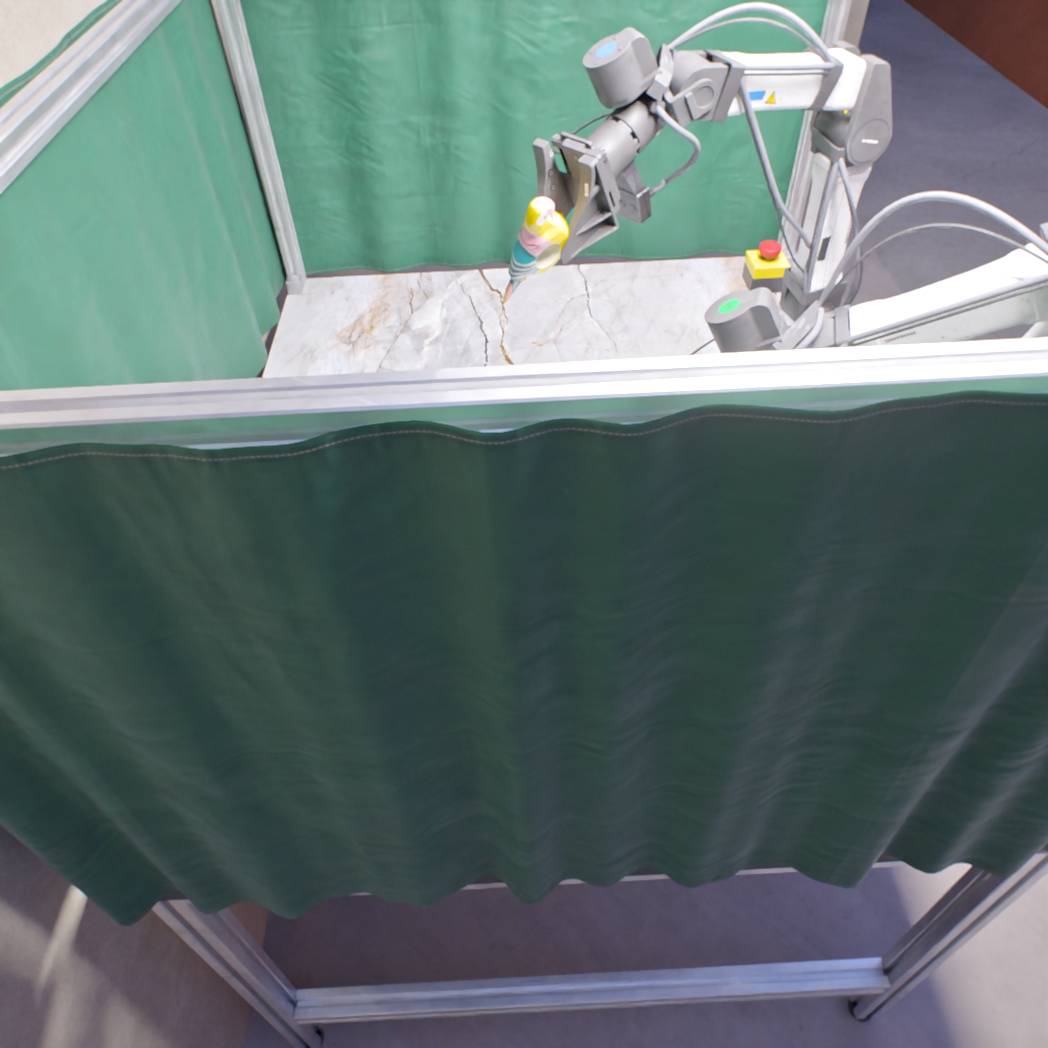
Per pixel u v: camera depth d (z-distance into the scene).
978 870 0.965
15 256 0.731
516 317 1.507
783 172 1.524
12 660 0.487
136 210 0.985
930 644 0.514
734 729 0.572
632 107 0.938
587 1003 1.219
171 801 0.630
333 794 0.620
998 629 0.489
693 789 0.653
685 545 0.446
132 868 0.739
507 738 0.560
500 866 0.768
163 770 0.576
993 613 0.479
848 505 0.422
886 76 0.968
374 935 1.501
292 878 0.728
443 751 0.602
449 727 0.582
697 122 1.450
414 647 0.502
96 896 0.722
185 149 1.130
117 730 0.550
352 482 0.394
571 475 0.398
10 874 0.787
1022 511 0.423
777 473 0.400
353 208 1.561
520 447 0.376
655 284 1.573
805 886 1.536
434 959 1.469
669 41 1.360
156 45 1.050
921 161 3.826
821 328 0.864
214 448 0.397
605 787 0.631
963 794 0.681
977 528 0.439
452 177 1.515
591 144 0.902
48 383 0.793
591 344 1.437
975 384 0.387
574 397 0.384
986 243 3.262
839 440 0.382
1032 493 0.414
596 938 1.485
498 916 1.517
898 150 3.922
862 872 0.753
